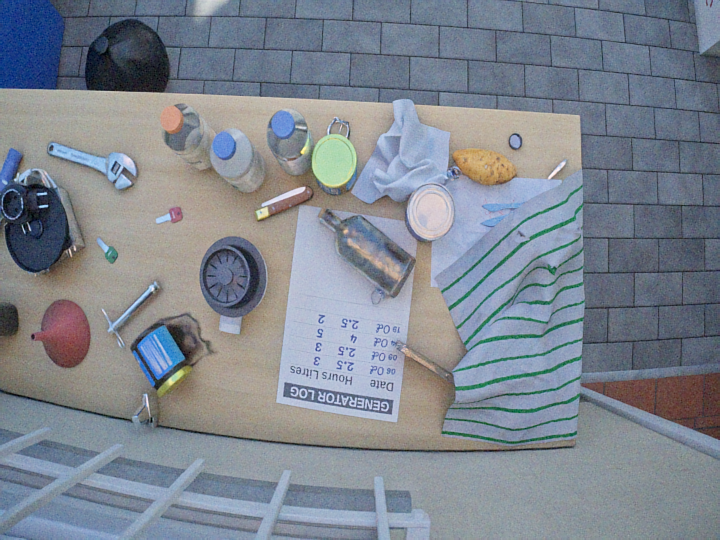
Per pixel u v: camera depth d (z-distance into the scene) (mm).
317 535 599
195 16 1989
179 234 998
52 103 1040
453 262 991
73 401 941
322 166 929
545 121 1036
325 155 932
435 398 950
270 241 997
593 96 1939
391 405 947
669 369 1768
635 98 1938
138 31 1750
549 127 1034
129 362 956
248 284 865
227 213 1005
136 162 1020
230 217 1004
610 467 804
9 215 888
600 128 1919
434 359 962
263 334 969
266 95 1935
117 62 1689
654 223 1860
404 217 1005
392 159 999
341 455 900
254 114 1036
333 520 528
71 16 1993
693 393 1752
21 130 1031
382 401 948
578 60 1962
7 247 910
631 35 1980
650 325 1798
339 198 1010
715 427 1730
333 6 1992
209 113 1037
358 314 974
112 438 823
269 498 619
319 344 965
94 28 1980
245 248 930
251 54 1961
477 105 1931
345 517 533
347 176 925
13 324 942
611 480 742
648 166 1895
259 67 1952
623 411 1153
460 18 1986
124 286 980
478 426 929
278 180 1016
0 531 378
